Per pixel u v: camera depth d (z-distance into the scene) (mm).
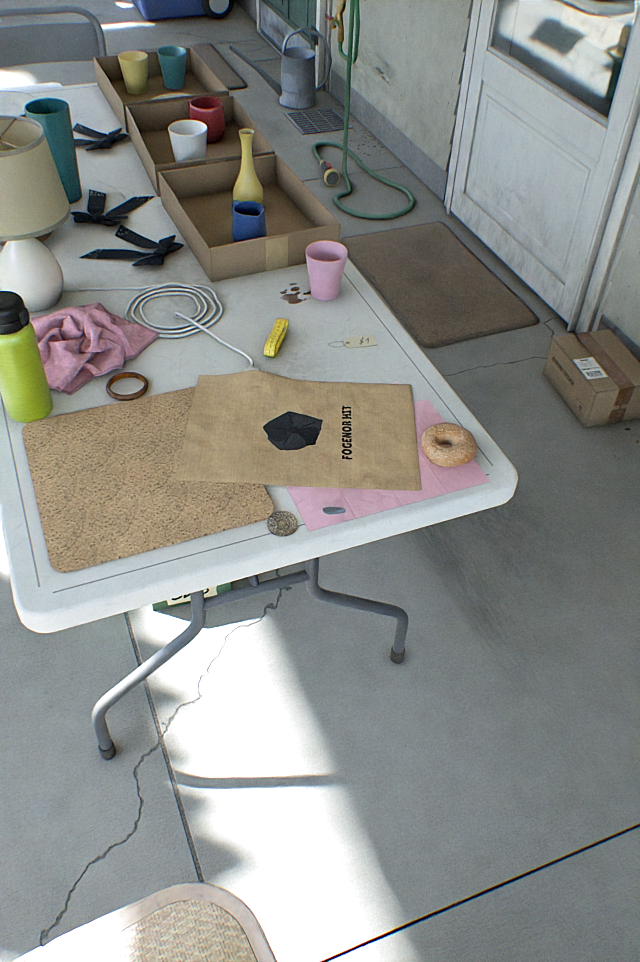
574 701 1854
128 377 1434
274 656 1912
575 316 2840
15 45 2755
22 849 1590
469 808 1674
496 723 1809
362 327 1564
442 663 1913
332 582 2069
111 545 1161
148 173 1963
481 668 1907
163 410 1370
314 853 1602
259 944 1060
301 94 4153
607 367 2503
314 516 1218
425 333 2820
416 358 1501
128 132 2150
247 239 1702
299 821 1644
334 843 1616
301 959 1471
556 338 2604
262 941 1062
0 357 1253
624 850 1624
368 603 1710
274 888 1554
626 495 2319
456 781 1713
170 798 1669
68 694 1826
